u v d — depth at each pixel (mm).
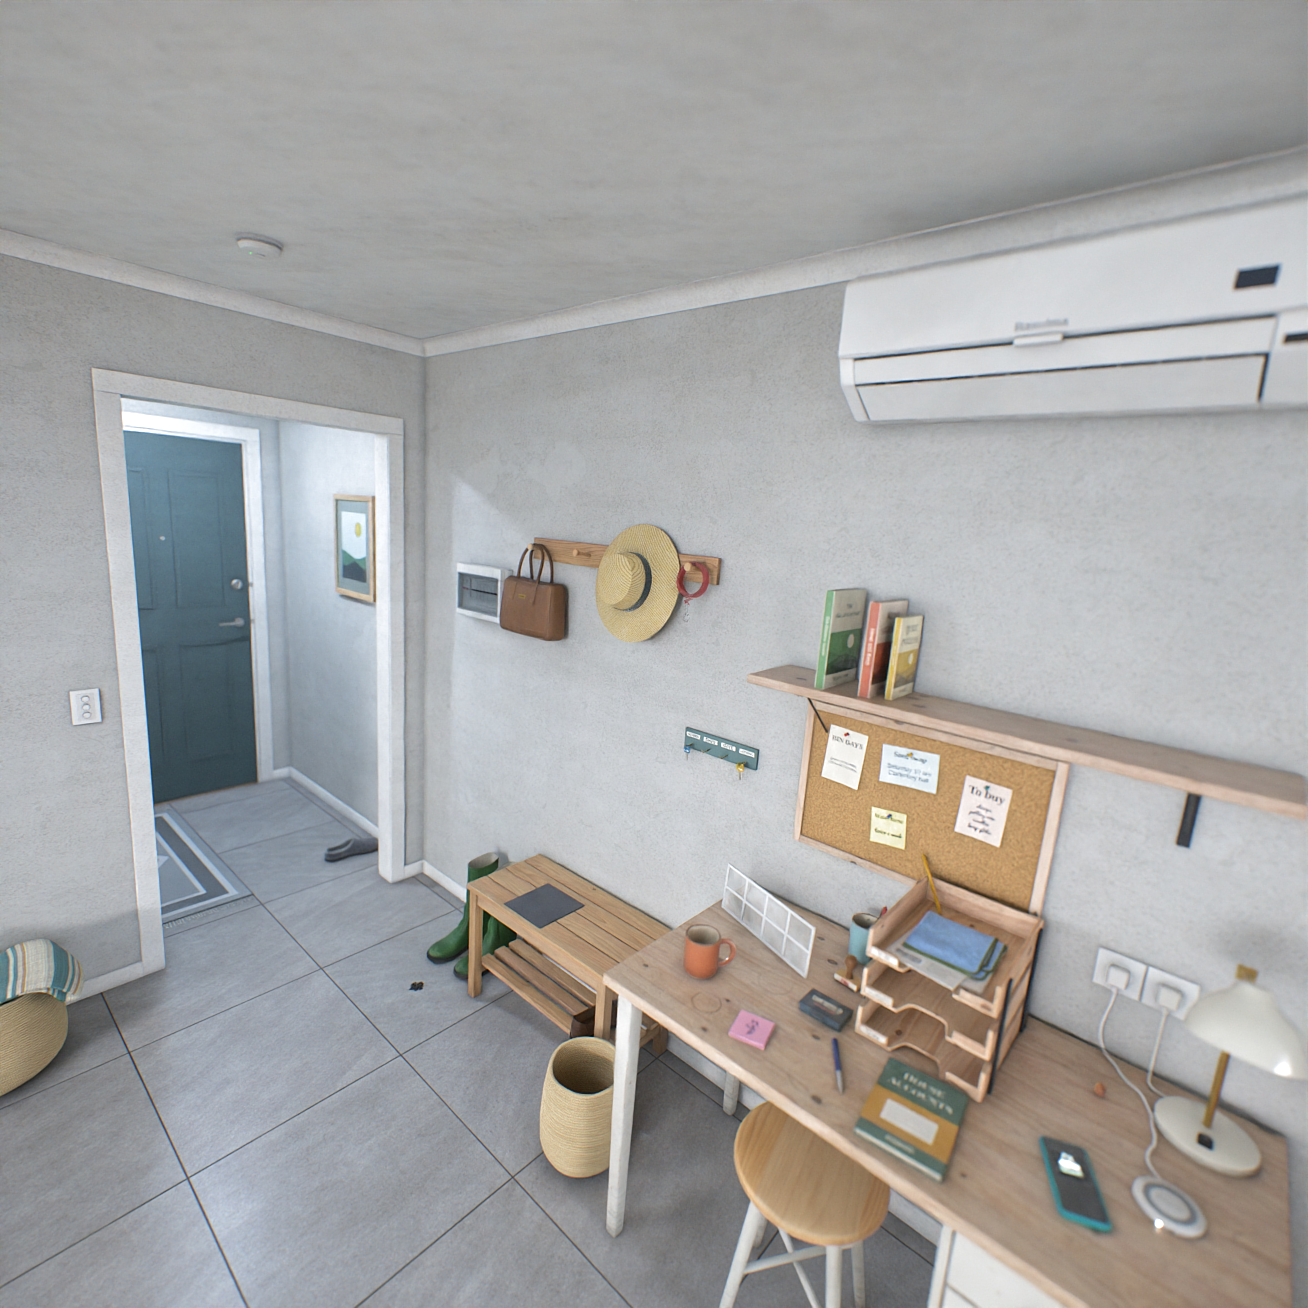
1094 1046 1502
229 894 3085
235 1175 1839
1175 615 1331
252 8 966
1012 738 1352
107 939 2454
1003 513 1512
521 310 2334
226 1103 2050
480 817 3019
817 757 1867
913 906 1604
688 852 2228
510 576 2564
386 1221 1748
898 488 1658
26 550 2108
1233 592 1271
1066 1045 1485
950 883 1662
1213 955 1347
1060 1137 1255
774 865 2010
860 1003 1568
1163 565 1335
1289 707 1237
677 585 2058
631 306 2131
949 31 915
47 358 2067
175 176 1510
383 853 3291
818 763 1867
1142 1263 1046
